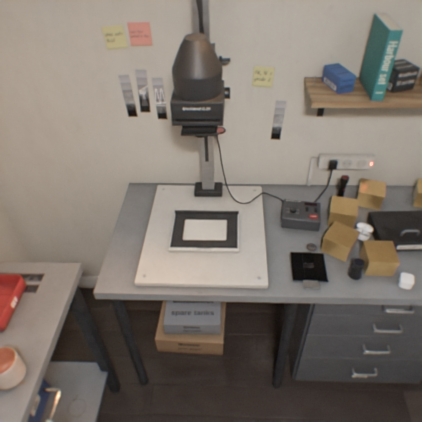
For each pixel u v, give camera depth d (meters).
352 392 1.871
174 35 1.341
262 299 1.337
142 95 1.495
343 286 1.349
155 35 1.343
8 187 1.836
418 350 1.624
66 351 2.042
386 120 1.536
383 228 1.481
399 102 1.272
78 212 1.933
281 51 1.366
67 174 1.771
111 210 1.916
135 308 2.230
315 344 1.617
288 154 1.659
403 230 1.472
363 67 1.351
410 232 1.464
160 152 1.673
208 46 1.036
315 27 1.309
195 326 1.921
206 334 1.972
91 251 2.132
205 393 1.875
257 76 1.430
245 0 1.260
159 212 1.605
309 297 1.320
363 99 1.290
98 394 1.661
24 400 0.982
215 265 1.396
